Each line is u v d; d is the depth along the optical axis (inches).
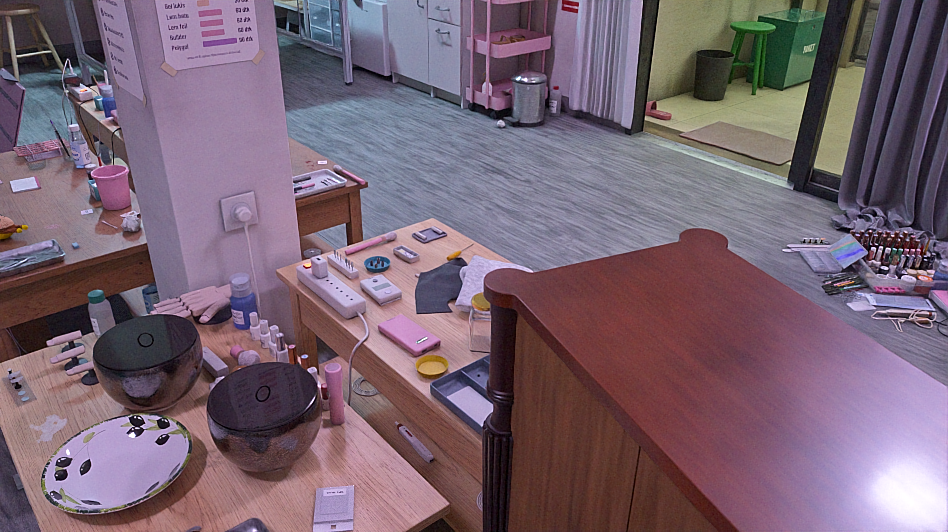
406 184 139.43
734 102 187.54
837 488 24.58
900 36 113.82
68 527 45.90
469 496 64.95
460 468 67.90
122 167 87.06
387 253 77.64
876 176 123.32
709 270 37.45
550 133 165.66
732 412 27.89
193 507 47.35
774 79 197.88
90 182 89.80
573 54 171.70
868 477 25.03
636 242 119.17
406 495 48.34
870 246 112.97
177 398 54.33
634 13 151.35
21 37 213.69
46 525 46.03
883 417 27.72
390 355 61.83
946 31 108.66
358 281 72.50
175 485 48.98
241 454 46.82
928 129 116.10
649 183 140.73
